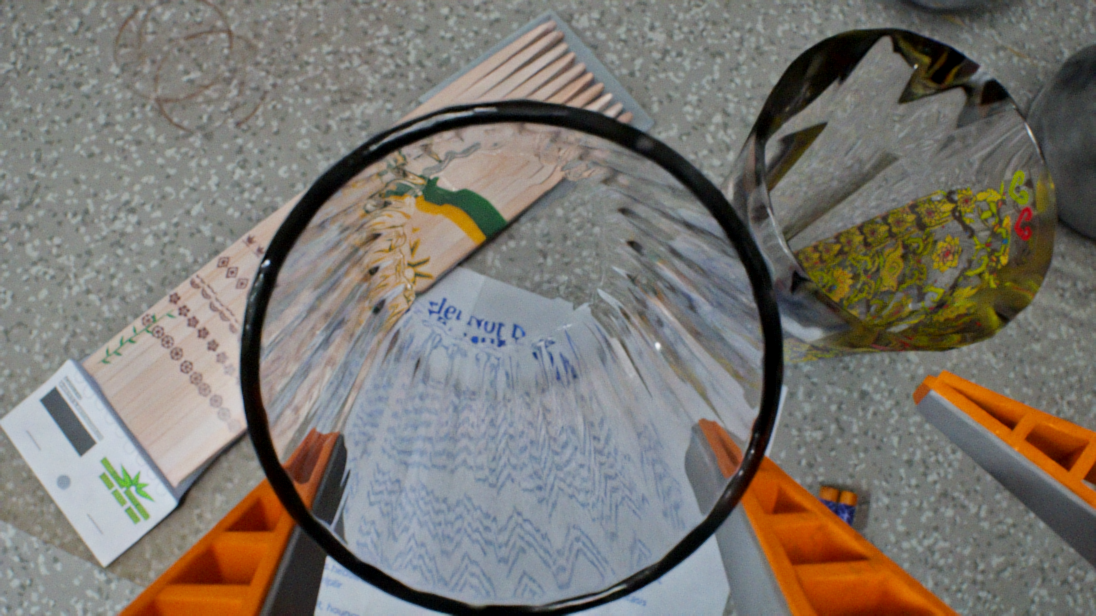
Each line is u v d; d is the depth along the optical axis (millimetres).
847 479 319
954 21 366
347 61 322
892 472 323
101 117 304
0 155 296
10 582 270
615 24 341
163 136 306
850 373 327
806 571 94
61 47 307
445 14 331
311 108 316
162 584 92
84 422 281
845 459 321
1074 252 354
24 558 272
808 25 354
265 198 308
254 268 294
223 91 313
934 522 321
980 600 318
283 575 95
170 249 299
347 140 316
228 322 289
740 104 342
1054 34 375
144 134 305
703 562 305
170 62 312
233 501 287
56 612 271
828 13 357
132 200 300
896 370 331
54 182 297
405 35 327
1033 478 127
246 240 295
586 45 337
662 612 300
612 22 341
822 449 320
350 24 325
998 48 368
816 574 93
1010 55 368
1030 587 322
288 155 312
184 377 284
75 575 274
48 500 277
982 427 131
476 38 331
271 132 312
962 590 318
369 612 286
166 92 309
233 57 316
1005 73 366
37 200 295
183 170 305
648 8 344
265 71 316
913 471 324
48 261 292
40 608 270
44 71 304
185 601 90
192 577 96
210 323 288
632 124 333
